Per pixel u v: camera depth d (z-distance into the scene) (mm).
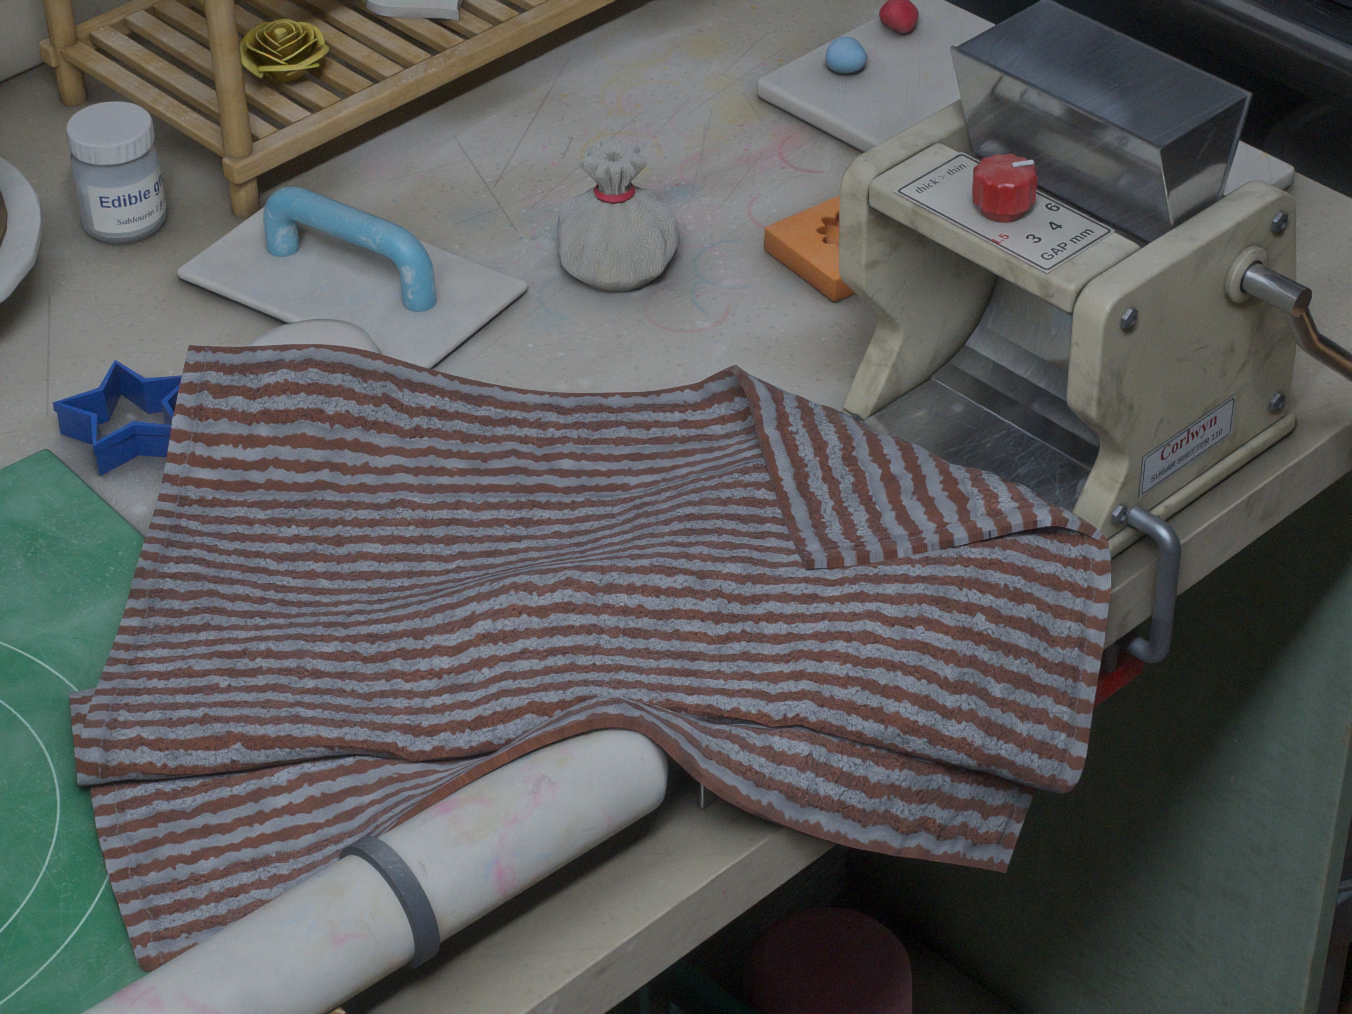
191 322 1415
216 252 1446
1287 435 1329
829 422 1293
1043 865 1890
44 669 1213
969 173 1240
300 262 1437
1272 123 2594
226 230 1474
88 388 1376
